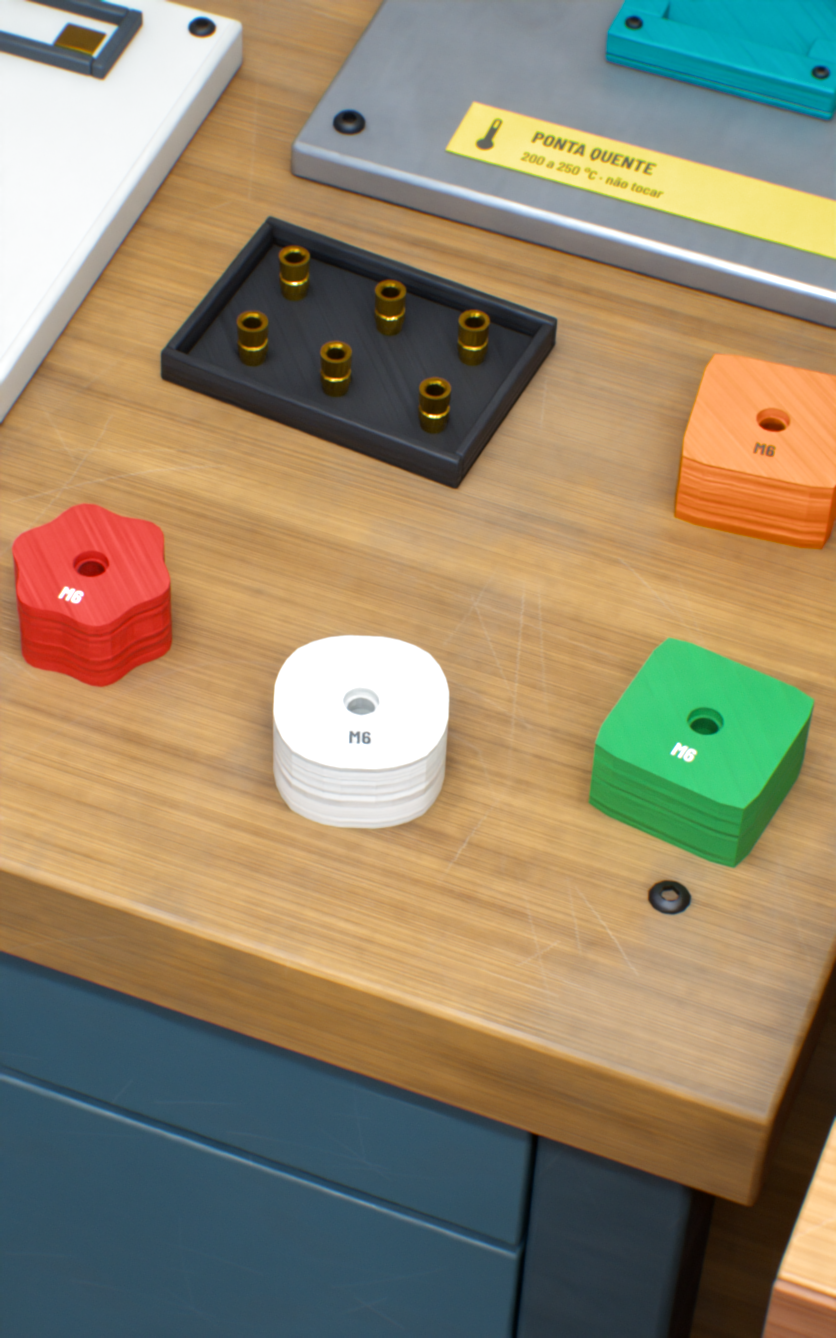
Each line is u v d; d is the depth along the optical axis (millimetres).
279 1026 795
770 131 948
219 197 942
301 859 794
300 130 961
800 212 926
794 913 788
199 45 959
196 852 794
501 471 877
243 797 805
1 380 872
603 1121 774
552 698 828
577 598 849
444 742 796
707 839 791
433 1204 888
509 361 899
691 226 922
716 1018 768
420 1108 858
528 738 819
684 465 854
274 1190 913
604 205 926
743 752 790
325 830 799
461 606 846
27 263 899
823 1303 664
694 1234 879
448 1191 881
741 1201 776
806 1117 1589
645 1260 866
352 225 936
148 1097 903
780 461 851
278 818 801
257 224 935
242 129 961
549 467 878
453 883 790
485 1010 767
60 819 799
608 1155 783
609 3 983
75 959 807
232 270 908
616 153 940
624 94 957
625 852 798
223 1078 883
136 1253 966
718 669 806
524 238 932
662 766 786
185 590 847
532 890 790
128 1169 934
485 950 778
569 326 913
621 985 773
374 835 799
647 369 903
